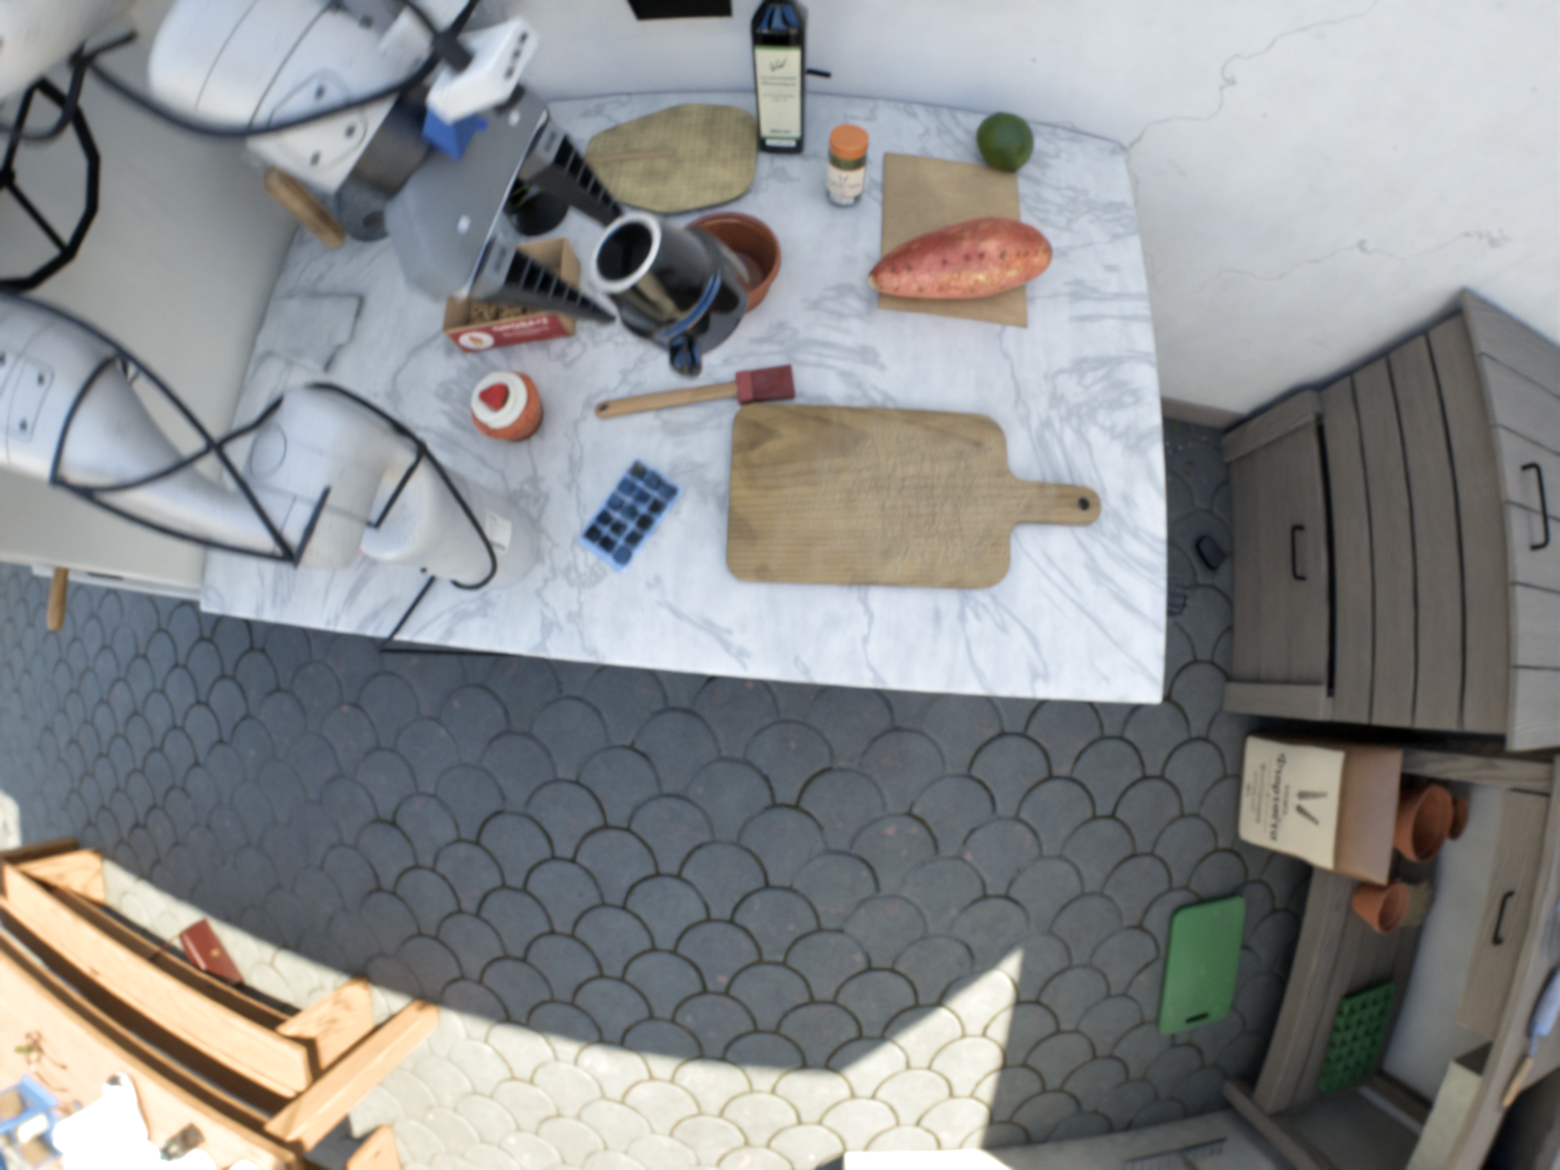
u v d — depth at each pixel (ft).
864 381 2.068
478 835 4.652
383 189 0.708
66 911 3.131
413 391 2.076
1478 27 0.877
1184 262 2.943
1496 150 1.295
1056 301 2.102
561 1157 4.346
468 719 4.748
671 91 2.222
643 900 4.617
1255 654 4.437
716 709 4.759
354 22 0.513
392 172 0.681
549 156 0.888
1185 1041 4.444
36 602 4.848
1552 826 1.920
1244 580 4.661
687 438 2.050
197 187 1.524
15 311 0.513
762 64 1.694
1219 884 4.594
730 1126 4.405
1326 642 3.636
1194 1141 3.975
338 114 0.537
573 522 2.025
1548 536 1.890
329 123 0.554
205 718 4.732
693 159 2.131
